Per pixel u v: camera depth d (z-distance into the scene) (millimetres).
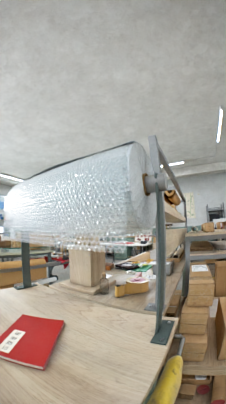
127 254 5310
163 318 358
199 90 1703
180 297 1503
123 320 369
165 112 2314
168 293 601
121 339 278
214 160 3987
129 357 213
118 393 121
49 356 196
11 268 1378
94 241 793
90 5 654
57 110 2237
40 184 437
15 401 70
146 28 917
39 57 1208
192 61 1246
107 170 318
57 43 1069
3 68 1204
